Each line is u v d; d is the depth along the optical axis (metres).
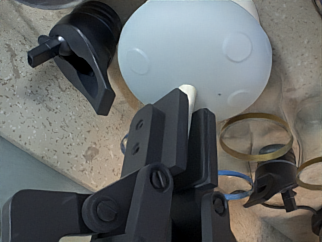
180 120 0.106
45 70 0.261
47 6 0.161
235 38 0.119
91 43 0.177
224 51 0.122
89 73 0.221
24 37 0.253
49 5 0.162
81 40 0.177
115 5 0.210
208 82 0.134
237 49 0.121
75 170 0.251
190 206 0.105
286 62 0.217
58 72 0.272
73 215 0.071
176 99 0.114
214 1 0.118
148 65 0.135
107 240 0.081
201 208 0.103
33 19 0.235
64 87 0.272
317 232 0.461
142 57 0.134
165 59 0.130
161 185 0.089
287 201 0.289
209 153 0.110
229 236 0.099
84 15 0.187
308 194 0.387
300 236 0.547
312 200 0.400
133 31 0.132
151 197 0.083
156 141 0.103
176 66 0.131
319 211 0.415
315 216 0.425
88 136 0.275
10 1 0.222
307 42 0.197
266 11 0.187
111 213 0.075
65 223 0.068
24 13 0.231
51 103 0.255
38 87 0.249
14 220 0.059
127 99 0.299
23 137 0.223
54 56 0.196
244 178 0.230
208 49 0.122
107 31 0.194
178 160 0.095
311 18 0.181
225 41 0.120
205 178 0.104
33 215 0.063
